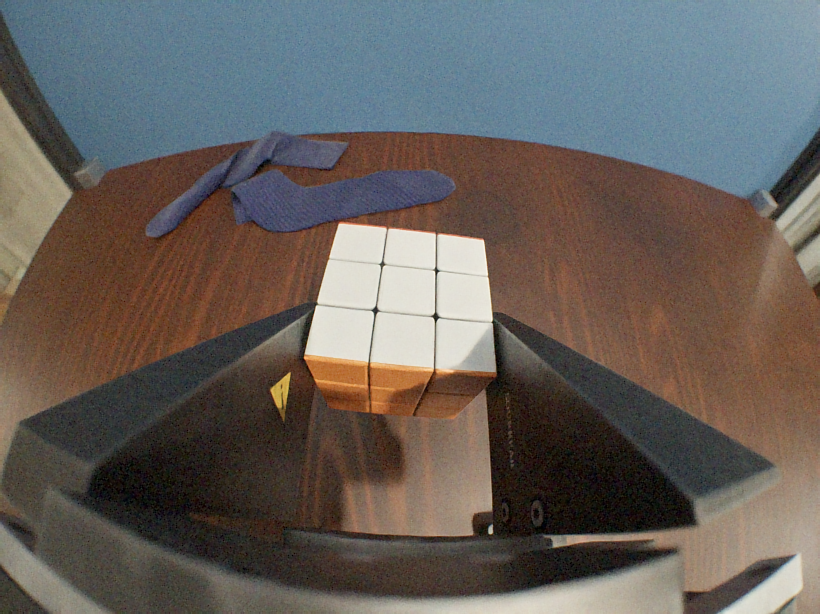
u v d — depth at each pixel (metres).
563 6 0.209
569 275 0.264
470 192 0.311
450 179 0.315
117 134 0.308
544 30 0.237
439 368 0.088
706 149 0.317
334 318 0.093
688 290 0.262
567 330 0.238
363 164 0.331
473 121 0.349
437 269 0.110
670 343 0.232
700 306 0.253
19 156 0.362
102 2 0.143
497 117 0.341
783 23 0.112
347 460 0.189
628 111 0.302
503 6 0.221
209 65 0.260
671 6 0.171
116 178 0.345
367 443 0.195
